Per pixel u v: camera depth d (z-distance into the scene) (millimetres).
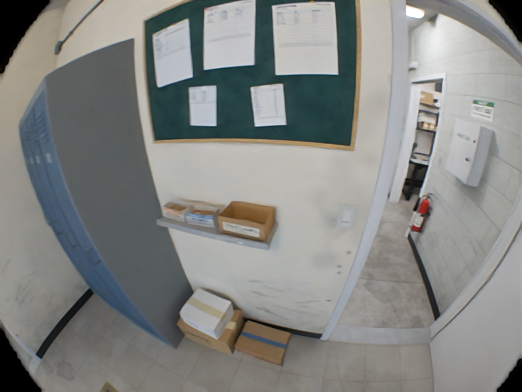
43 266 922
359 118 561
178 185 909
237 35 511
